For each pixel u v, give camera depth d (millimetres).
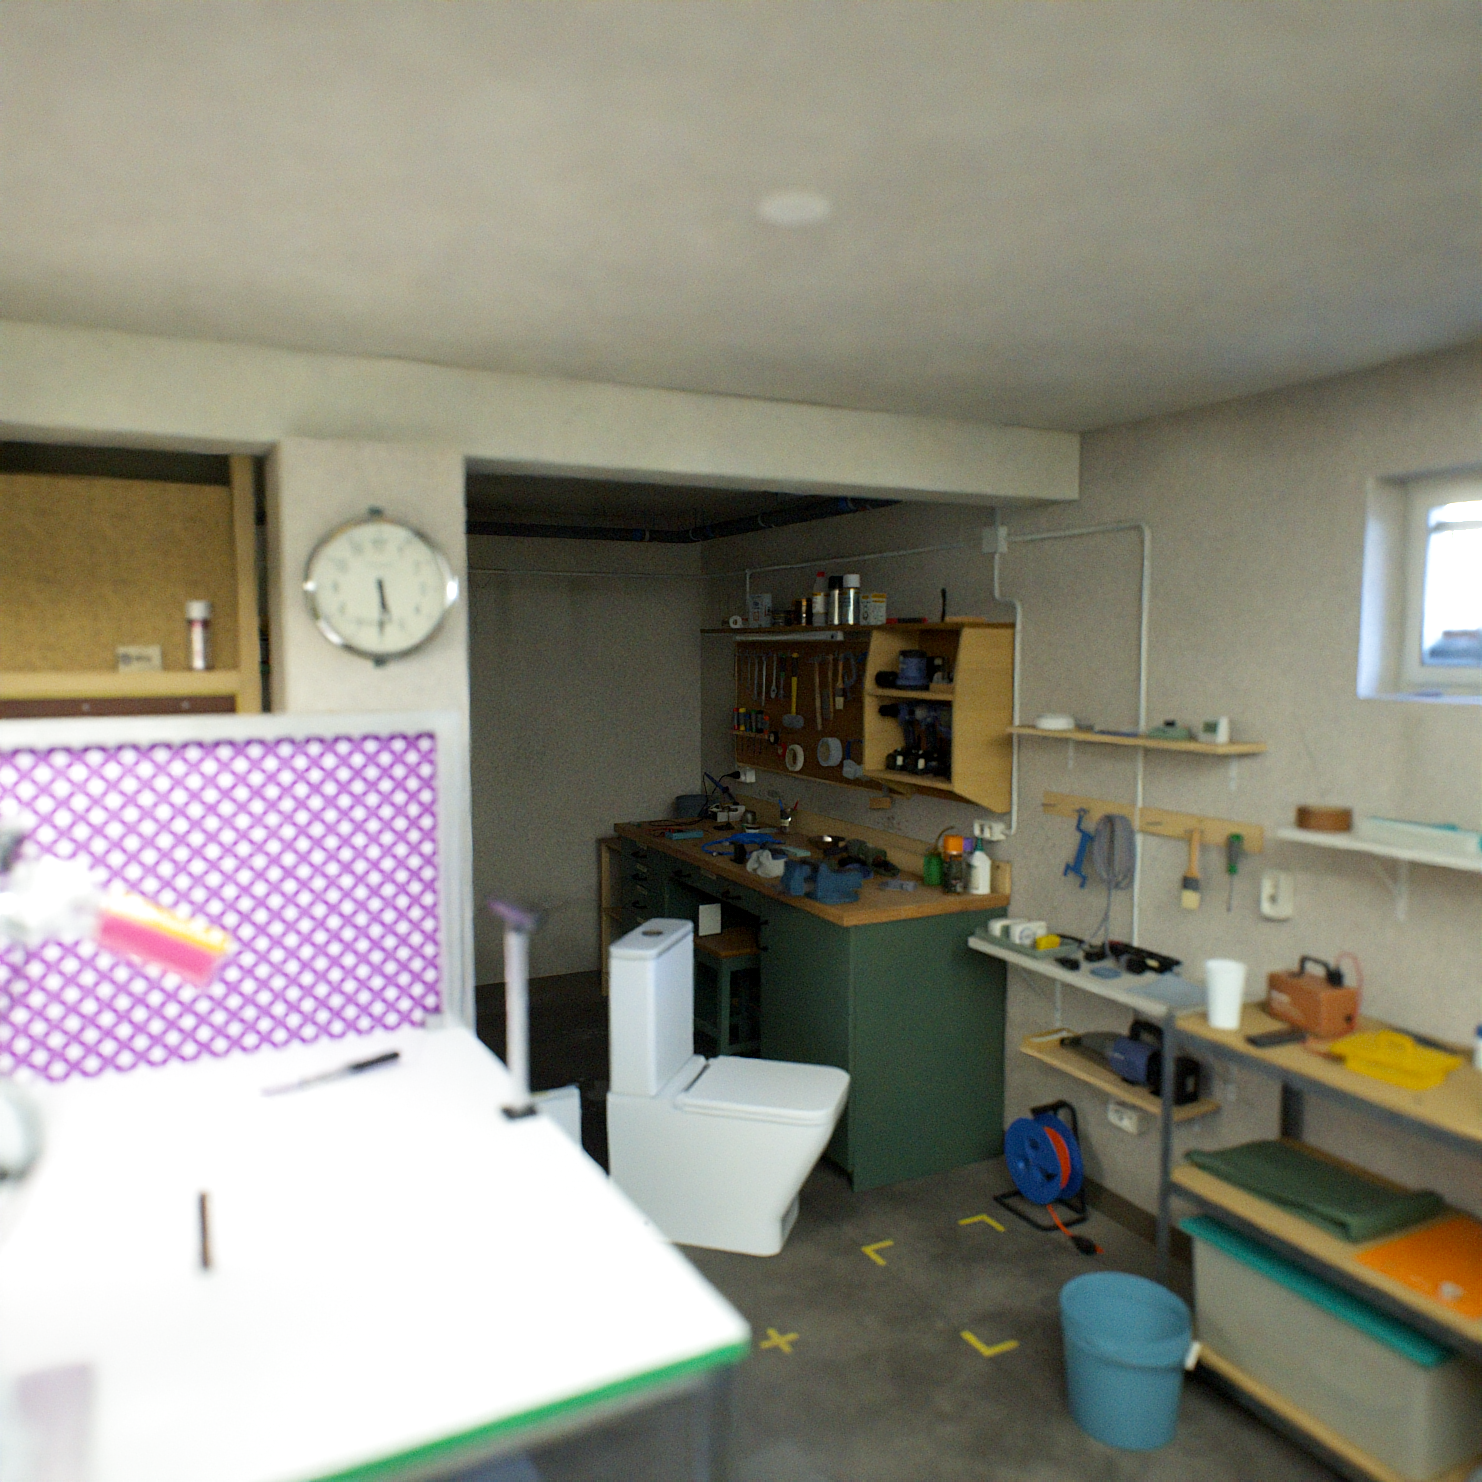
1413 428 2554
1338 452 2716
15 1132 1064
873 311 2199
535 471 2894
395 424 2576
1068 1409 2613
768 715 5249
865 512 4520
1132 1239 3355
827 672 4692
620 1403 1312
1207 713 3083
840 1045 3639
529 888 5623
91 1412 1205
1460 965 2505
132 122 1405
